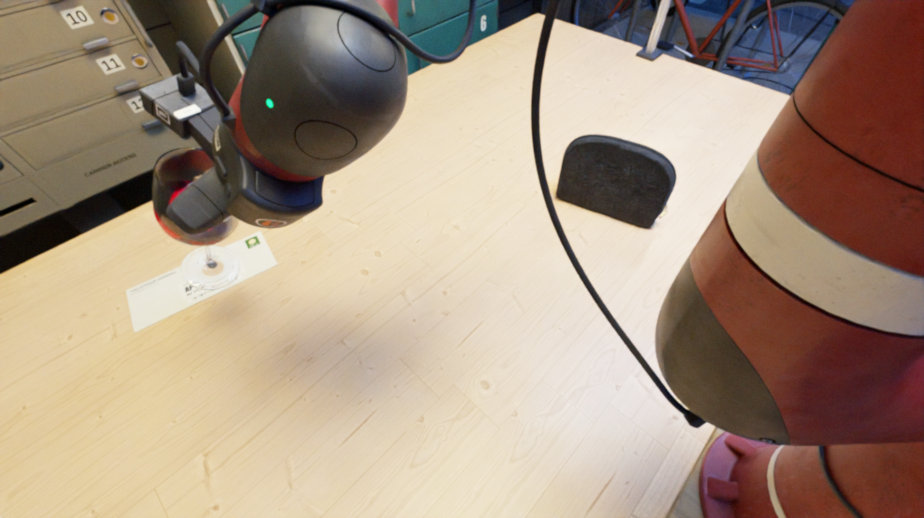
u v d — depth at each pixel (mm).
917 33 111
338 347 639
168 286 717
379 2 253
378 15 231
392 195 862
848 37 133
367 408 578
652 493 506
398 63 247
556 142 972
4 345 651
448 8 1373
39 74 815
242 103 252
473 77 1179
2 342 654
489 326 659
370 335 652
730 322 202
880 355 168
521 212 824
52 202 942
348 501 506
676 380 267
